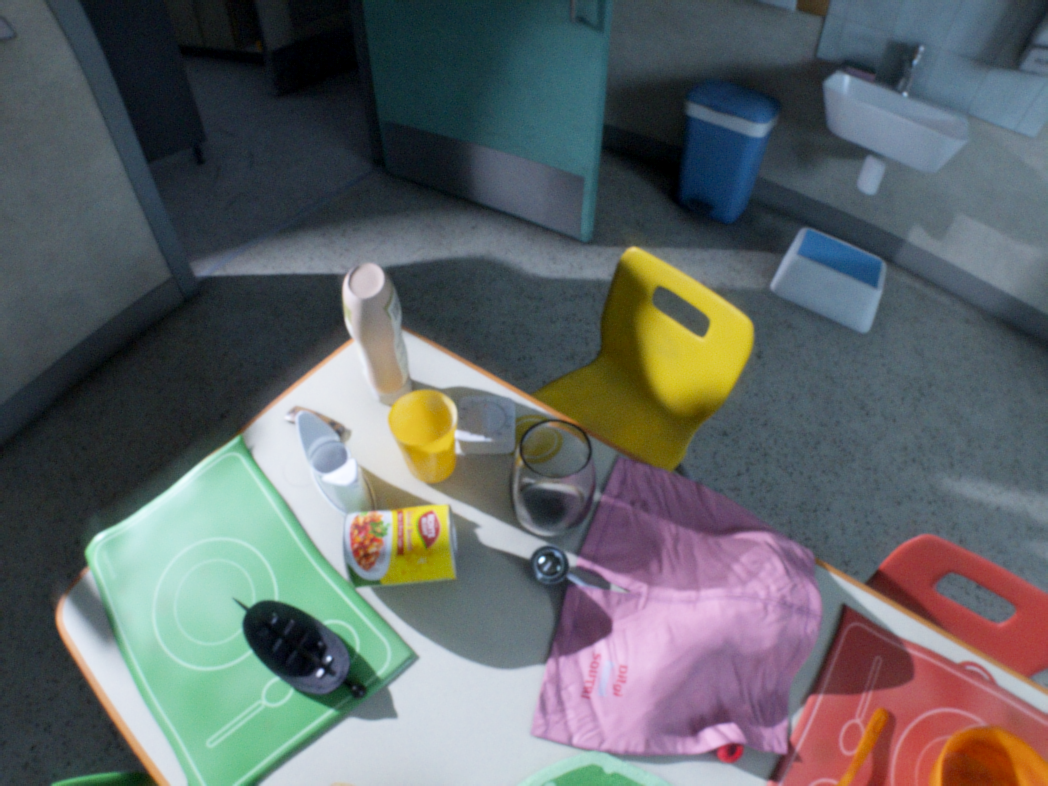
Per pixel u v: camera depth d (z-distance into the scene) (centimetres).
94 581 53.0
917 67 128.2
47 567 102.9
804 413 133.0
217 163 225.3
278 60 265.8
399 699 47.6
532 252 174.2
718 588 50.8
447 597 54.2
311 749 44.1
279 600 53.1
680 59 180.1
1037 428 129.0
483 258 172.2
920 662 47.4
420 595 54.3
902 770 40.9
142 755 42.0
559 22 128.9
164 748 42.6
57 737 80.7
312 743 44.4
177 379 140.2
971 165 139.2
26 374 124.9
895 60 134.7
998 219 142.9
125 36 170.3
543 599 54.1
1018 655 53.4
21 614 95.3
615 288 94.4
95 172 118.5
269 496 60.8
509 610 53.4
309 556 56.4
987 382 140.5
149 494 116.9
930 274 170.0
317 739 44.7
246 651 49.4
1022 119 122.1
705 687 46.0
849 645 49.3
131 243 137.5
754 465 123.3
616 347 99.4
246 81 303.9
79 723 82.7
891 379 140.7
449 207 192.0
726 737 43.1
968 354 148.1
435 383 72.3
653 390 96.5
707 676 45.9
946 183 148.2
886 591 61.6
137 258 141.3
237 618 51.6
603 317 98.6
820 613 47.2
